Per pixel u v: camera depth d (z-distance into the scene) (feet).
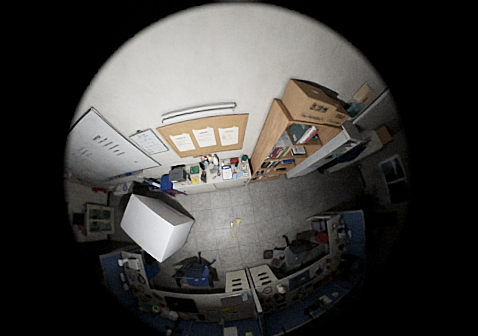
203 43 0.892
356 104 2.002
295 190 7.717
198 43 0.870
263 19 0.543
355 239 3.643
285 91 2.009
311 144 3.304
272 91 2.093
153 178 5.806
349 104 2.129
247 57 1.263
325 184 8.139
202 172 5.097
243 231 6.523
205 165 5.128
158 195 6.749
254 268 5.423
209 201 6.998
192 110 2.180
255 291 3.203
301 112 1.832
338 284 2.820
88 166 2.194
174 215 4.955
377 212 6.388
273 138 2.875
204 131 3.135
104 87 0.689
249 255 5.991
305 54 1.073
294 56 1.170
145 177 5.360
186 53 0.983
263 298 3.191
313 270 3.720
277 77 1.707
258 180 7.437
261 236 6.476
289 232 6.642
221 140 3.793
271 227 6.713
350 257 3.414
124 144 2.385
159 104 1.795
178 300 2.699
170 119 2.093
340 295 2.024
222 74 1.566
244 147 4.644
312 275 3.611
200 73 1.443
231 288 3.716
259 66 1.459
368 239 6.287
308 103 1.576
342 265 3.622
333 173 8.651
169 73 1.230
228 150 4.564
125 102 1.299
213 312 2.713
